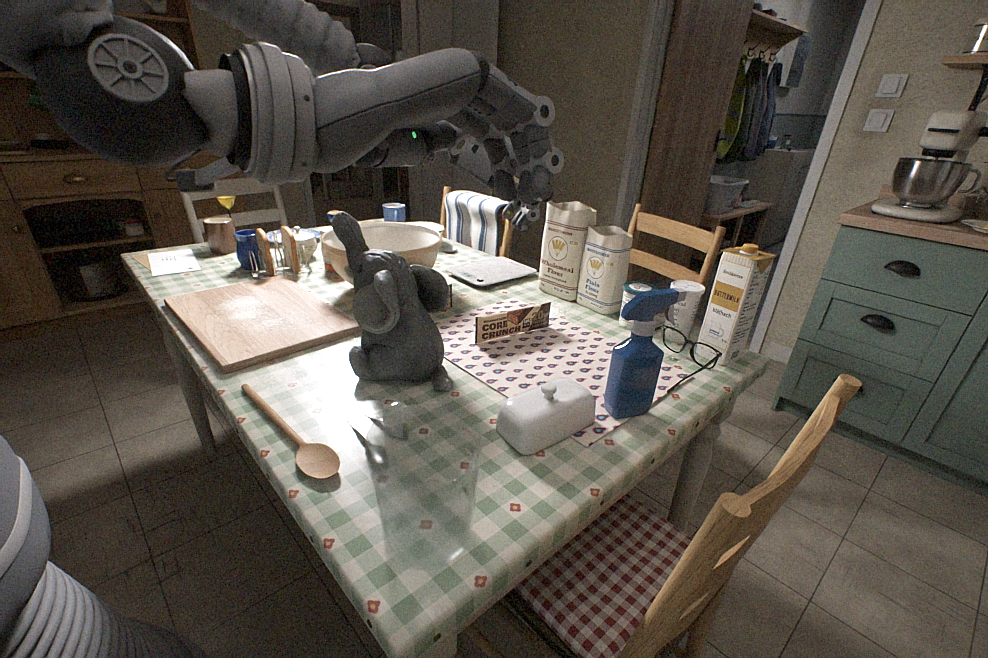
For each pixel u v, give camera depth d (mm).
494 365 902
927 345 1680
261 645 1157
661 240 3434
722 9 2874
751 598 1328
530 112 425
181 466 1682
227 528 1457
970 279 1544
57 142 2387
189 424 1889
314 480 622
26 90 2408
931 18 1814
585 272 1148
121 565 1330
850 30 4946
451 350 947
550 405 699
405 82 348
